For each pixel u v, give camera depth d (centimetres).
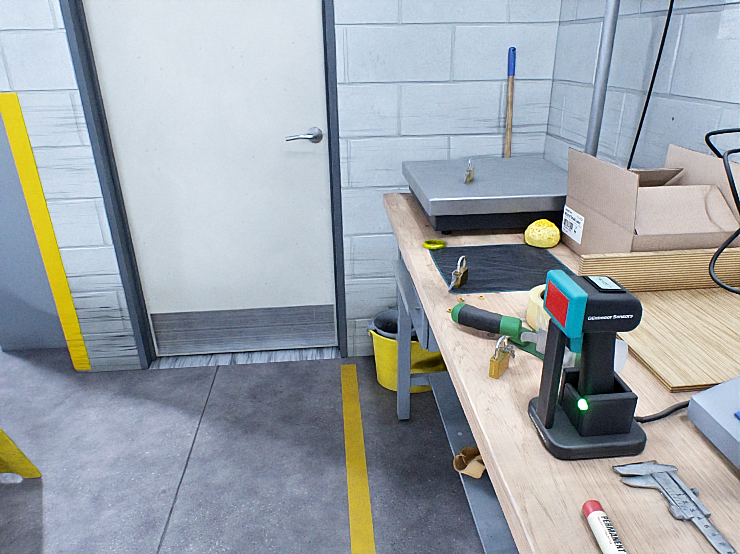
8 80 185.3
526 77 200.7
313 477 176.0
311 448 188.8
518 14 191.5
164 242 223.7
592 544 50.0
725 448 58.7
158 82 198.3
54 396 219.3
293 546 151.5
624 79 154.0
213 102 203.0
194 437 195.0
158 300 234.1
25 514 163.0
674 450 61.3
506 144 203.9
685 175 114.3
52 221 206.5
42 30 180.2
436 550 149.6
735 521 52.0
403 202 161.3
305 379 228.3
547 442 61.0
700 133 123.6
